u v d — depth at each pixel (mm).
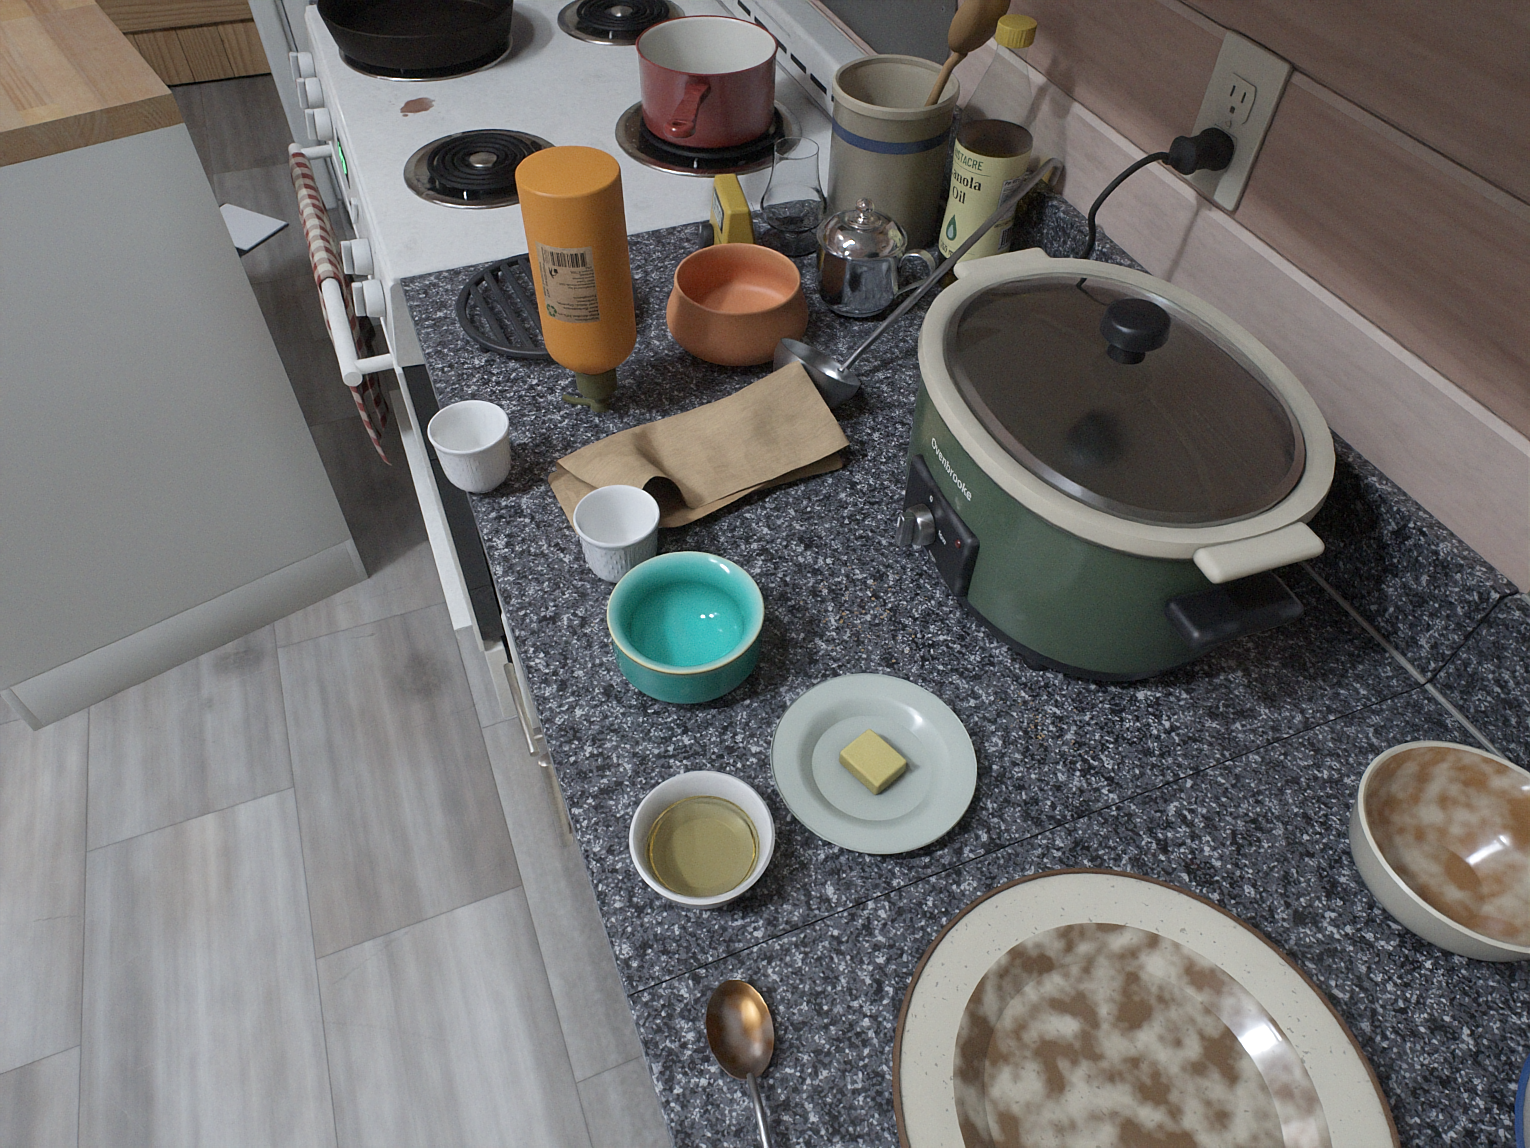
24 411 1457
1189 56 853
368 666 1885
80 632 1719
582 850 676
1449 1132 579
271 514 1799
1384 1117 556
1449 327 709
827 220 1051
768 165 1270
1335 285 782
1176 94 876
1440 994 628
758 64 1318
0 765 1740
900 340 1049
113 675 1808
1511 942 629
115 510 1625
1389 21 692
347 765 1750
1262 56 781
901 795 702
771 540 862
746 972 627
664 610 789
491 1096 1418
